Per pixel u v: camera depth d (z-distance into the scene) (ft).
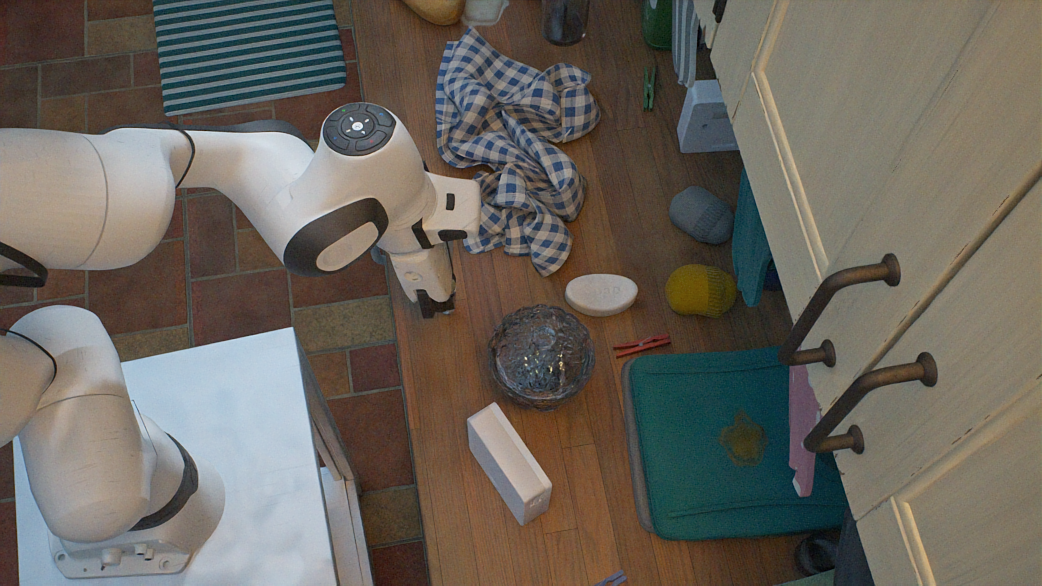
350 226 3.311
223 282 7.782
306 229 3.270
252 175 3.385
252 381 4.726
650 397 4.149
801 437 3.013
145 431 3.799
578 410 4.296
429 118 4.879
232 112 8.428
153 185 2.770
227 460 4.568
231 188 3.447
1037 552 1.591
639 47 5.098
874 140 1.928
